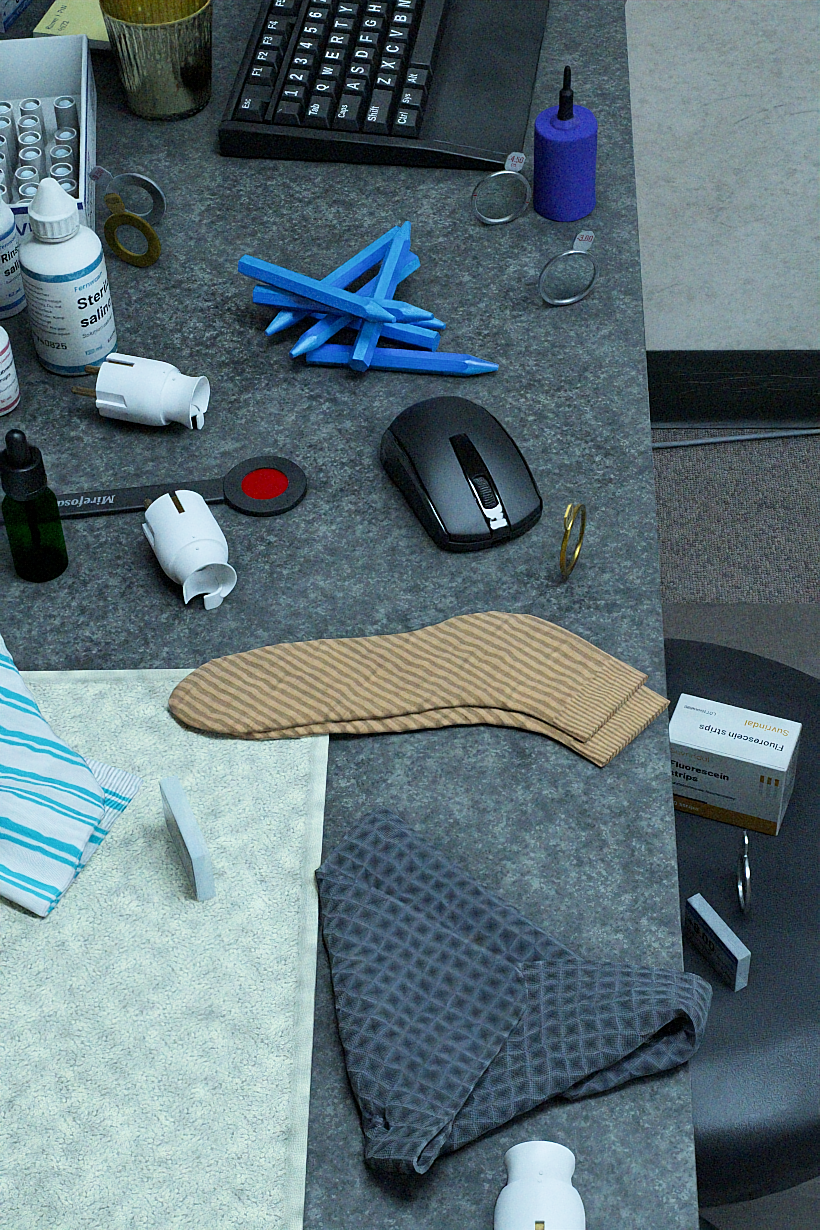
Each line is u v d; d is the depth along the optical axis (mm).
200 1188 932
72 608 1175
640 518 1208
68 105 1444
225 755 1096
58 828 1042
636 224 1390
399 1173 939
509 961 999
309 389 1291
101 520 1221
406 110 1450
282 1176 935
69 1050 981
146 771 1090
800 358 2399
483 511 1188
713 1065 1266
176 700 1112
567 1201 891
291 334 1326
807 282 2332
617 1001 966
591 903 1032
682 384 2430
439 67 1501
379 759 1096
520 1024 975
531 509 1195
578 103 1484
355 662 1127
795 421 2458
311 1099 965
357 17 1529
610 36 1539
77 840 1038
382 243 1340
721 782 1358
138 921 1028
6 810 1049
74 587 1186
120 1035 986
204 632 1160
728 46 2138
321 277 1364
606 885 1039
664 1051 963
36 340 1298
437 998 980
